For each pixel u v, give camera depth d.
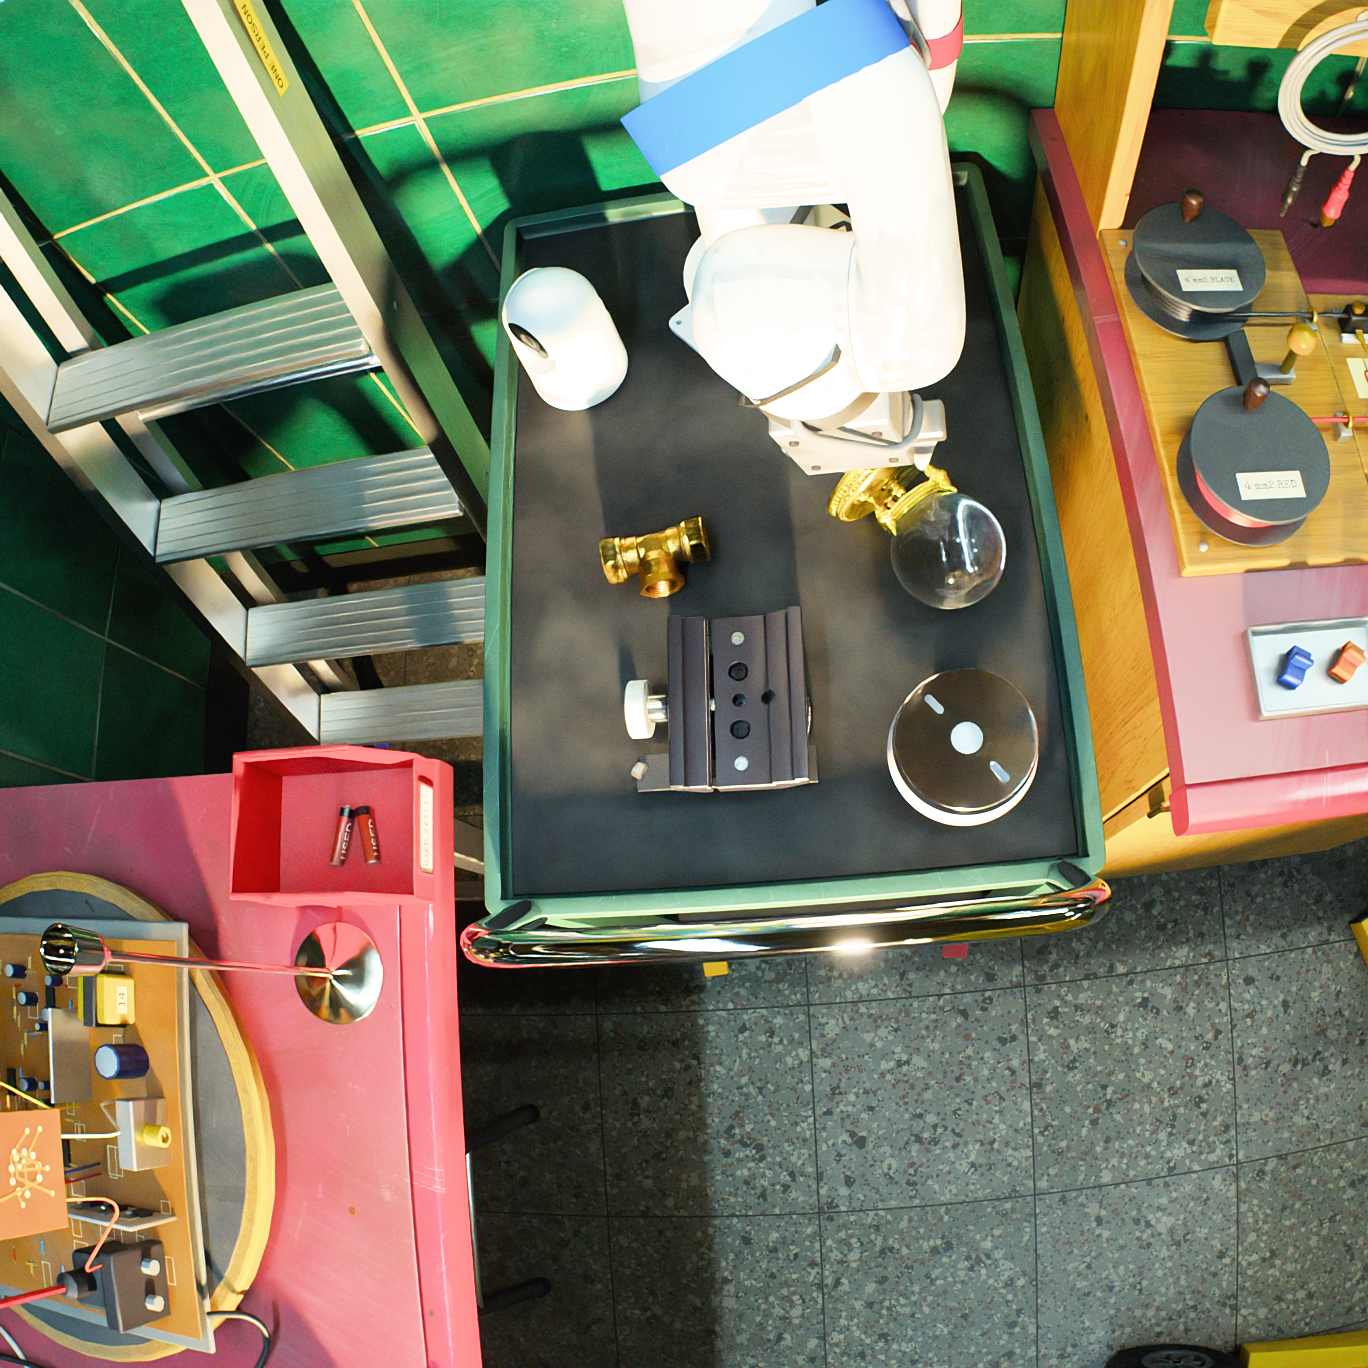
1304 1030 1.311
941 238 0.407
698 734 0.687
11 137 0.670
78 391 0.838
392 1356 0.634
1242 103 0.742
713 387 0.814
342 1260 0.659
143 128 0.705
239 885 0.681
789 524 0.774
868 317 0.428
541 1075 1.456
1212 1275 1.236
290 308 0.813
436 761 0.753
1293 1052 1.305
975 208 0.818
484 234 0.915
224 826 0.759
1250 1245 1.239
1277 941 1.352
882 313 0.424
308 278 0.943
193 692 1.519
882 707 0.729
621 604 0.776
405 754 0.710
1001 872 0.673
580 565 0.789
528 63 0.714
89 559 1.274
